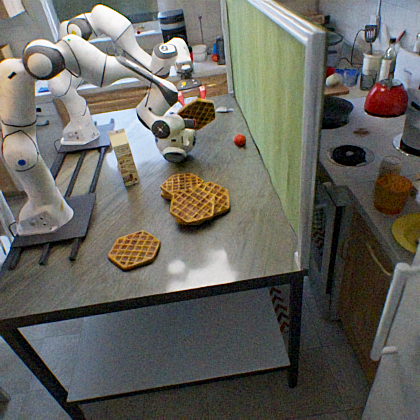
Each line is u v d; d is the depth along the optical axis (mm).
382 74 1944
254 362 1545
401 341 856
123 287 1177
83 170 1831
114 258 1266
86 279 1225
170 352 1628
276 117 1277
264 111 1471
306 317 1949
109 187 1674
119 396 1530
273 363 1532
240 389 1687
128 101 2768
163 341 1676
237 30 1853
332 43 2204
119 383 1541
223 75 2716
